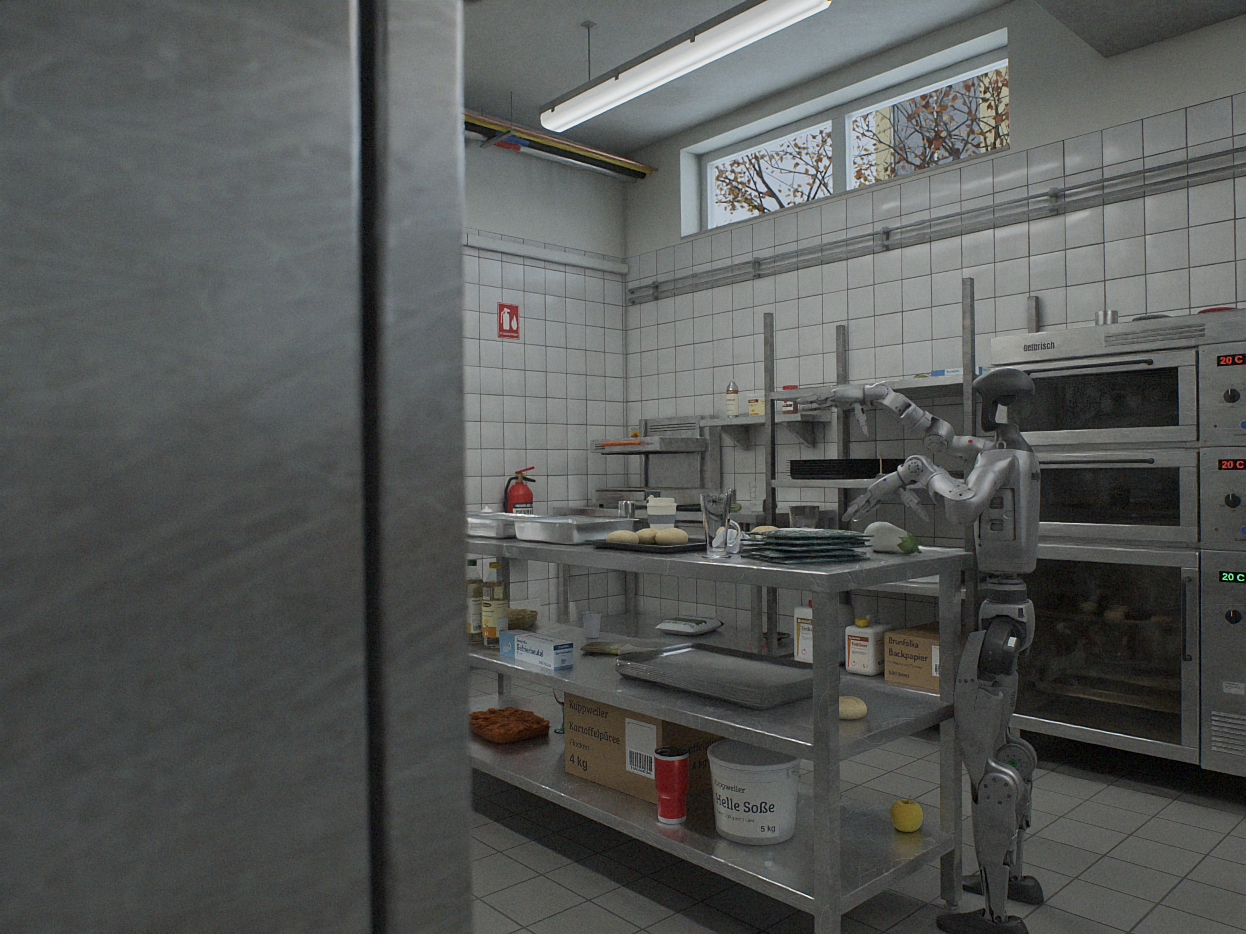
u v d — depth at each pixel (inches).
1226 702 107.74
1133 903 86.52
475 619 117.00
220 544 14.15
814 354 182.92
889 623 170.66
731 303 199.26
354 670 15.64
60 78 12.68
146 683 13.42
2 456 12.22
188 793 13.80
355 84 15.73
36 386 12.49
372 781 16.62
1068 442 121.36
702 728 81.58
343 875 15.47
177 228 13.74
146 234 13.45
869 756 132.94
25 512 12.39
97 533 12.99
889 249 169.73
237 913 14.27
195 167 13.92
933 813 110.50
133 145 13.33
